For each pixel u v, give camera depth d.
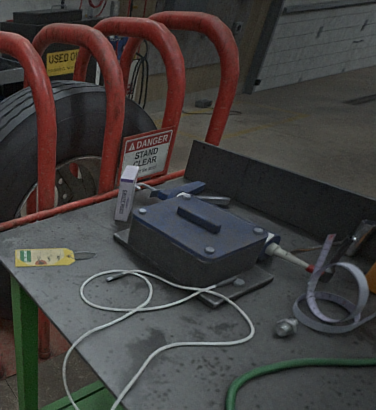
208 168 0.911
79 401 1.283
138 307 0.595
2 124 1.205
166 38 1.133
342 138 3.608
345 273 0.646
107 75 1.064
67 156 1.317
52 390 1.546
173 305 0.606
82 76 1.558
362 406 0.450
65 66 2.999
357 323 0.539
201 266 0.586
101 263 0.706
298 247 0.713
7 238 0.794
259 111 4.438
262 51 4.754
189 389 0.481
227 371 0.500
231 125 4.089
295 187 0.748
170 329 0.565
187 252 0.601
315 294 0.597
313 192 0.722
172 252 0.631
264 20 4.562
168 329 0.565
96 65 3.117
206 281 0.601
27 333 0.925
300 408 0.453
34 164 1.258
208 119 4.300
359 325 0.551
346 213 0.684
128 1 3.660
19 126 1.177
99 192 1.276
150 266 0.691
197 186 0.889
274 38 4.729
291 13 4.620
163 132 1.195
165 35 1.136
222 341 0.541
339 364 0.493
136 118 1.353
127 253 0.727
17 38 1.011
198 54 4.384
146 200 0.896
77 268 0.698
